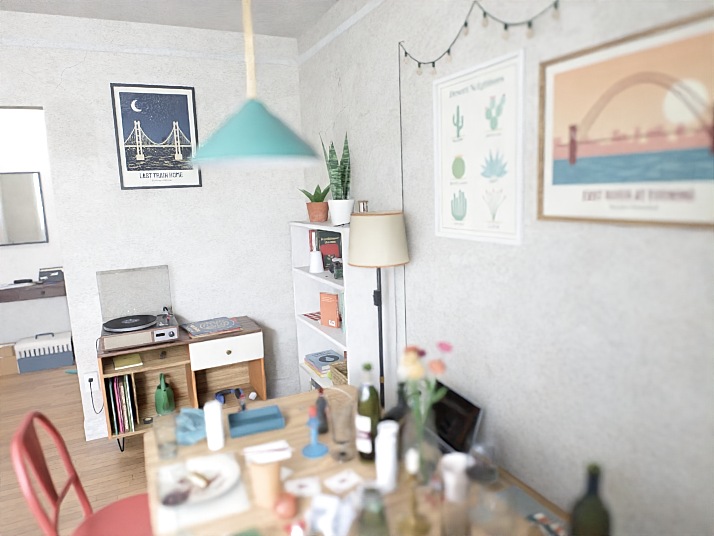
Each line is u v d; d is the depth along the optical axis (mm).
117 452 2885
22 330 4498
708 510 1159
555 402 1576
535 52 1498
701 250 1120
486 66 1673
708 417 1141
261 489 1183
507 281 1722
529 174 1577
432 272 2143
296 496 1236
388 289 2424
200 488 1261
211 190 3199
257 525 1130
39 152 4383
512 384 1753
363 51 2495
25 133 4314
